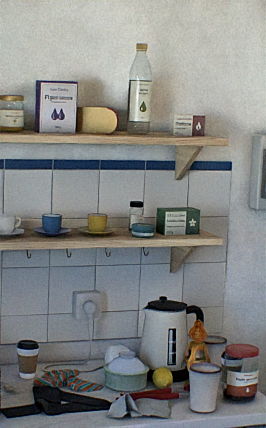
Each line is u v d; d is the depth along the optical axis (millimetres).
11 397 2747
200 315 3051
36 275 3055
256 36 3192
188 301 3248
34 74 2960
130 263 3157
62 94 2848
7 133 2787
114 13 3016
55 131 2858
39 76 2967
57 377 2927
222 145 2964
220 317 3298
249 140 3239
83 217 3079
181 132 2993
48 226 2897
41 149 3004
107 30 3017
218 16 3135
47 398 2743
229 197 3241
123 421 2604
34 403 2690
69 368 3041
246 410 2728
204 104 3165
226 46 3161
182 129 2992
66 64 2990
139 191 3130
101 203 3092
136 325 3197
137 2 3036
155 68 3089
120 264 3146
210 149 3196
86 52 3005
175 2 3078
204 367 2747
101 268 3125
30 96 2967
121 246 2902
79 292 3086
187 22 3102
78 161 3044
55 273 3075
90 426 2556
